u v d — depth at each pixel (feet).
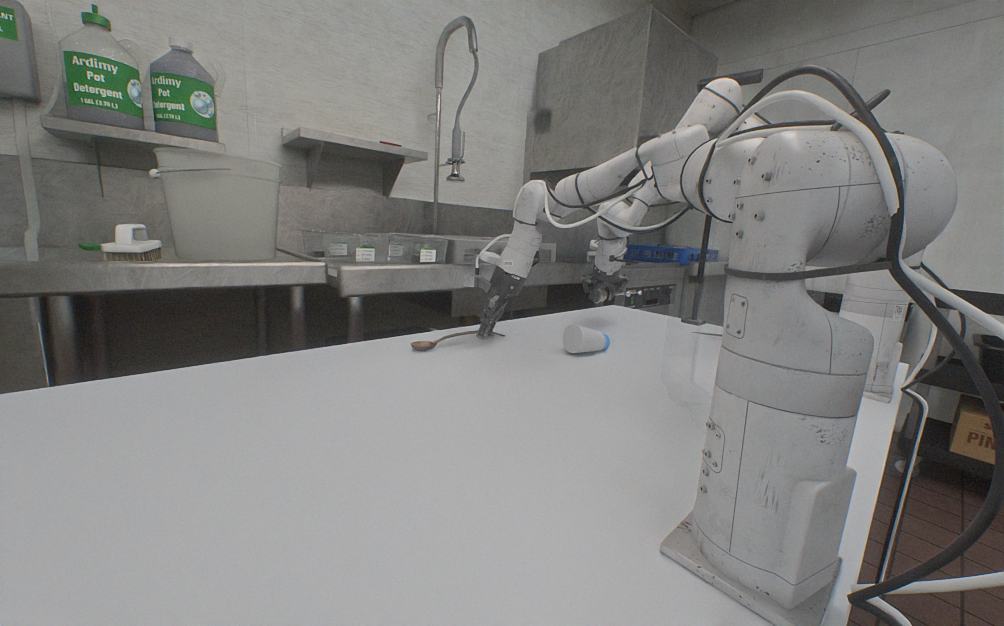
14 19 3.123
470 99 6.250
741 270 0.950
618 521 1.210
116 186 3.775
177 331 4.359
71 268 2.334
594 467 1.486
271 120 4.589
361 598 0.911
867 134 0.787
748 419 0.936
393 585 0.949
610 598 0.950
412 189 5.873
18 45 3.157
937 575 4.228
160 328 4.260
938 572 4.270
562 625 0.877
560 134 6.485
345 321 5.558
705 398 2.216
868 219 0.793
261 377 2.124
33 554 0.972
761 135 1.113
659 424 1.867
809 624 0.884
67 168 3.555
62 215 3.583
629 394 2.206
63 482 1.229
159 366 4.310
